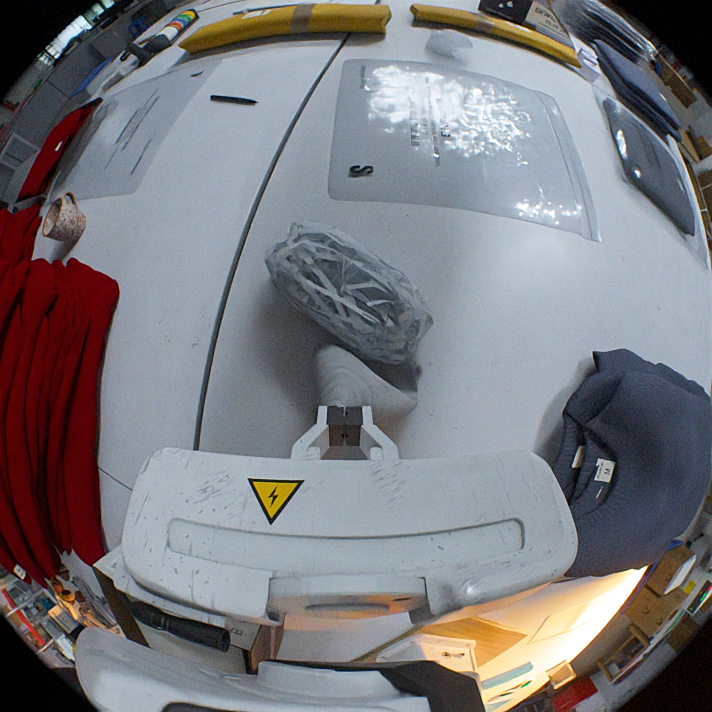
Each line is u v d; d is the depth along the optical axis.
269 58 0.405
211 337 0.411
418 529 0.100
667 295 0.383
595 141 0.385
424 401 0.401
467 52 0.392
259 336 0.407
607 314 0.390
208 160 0.409
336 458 0.405
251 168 0.406
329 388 0.225
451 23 0.369
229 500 0.105
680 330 0.381
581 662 1.244
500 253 0.396
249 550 0.090
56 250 0.423
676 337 0.382
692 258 0.375
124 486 0.420
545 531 0.090
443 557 0.091
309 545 0.095
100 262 0.417
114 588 0.217
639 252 0.385
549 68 0.384
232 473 0.117
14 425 0.220
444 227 0.399
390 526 0.101
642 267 0.386
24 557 0.157
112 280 0.396
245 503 0.105
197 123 0.410
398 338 0.333
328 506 0.108
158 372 0.413
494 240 0.396
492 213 0.395
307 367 0.405
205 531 0.094
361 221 0.402
